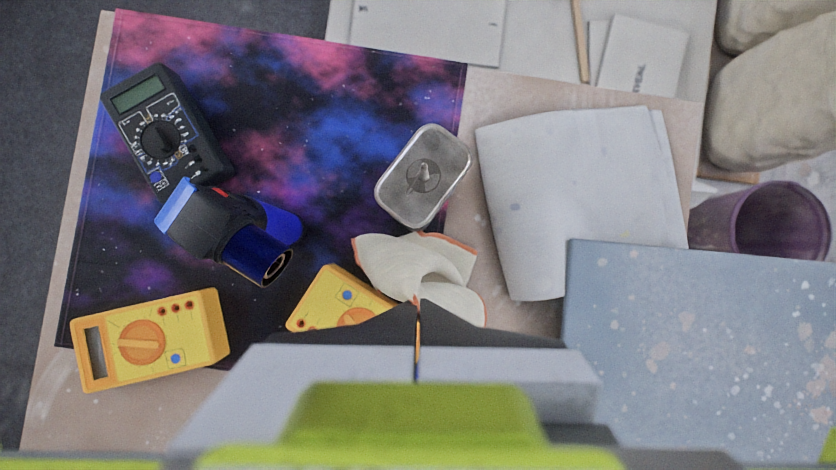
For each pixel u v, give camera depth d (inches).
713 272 12.45
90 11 44.89
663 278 12.41
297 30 45.29
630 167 13.85
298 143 13.85
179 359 12.40
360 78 13.98
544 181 12.31
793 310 12.45
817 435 12.32
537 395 2.70
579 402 2.72
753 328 12.41
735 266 12.47
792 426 12.31
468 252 13.64
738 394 12.32
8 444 42.88
